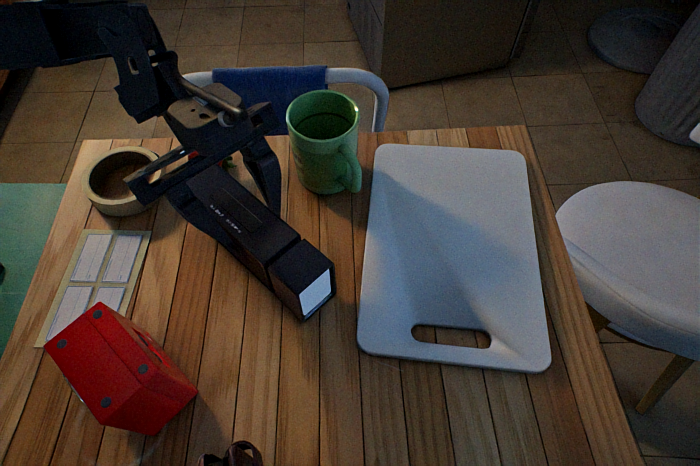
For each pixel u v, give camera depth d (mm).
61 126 1932
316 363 458
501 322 467
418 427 424
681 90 1664
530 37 2165
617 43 2055
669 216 1044
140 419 387
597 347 460
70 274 518
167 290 506
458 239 520
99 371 366
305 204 564
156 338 477
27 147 1872
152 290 506
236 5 2367
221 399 442
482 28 1851
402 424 426
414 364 455
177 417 435
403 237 524
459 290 486
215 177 499
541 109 1915
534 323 465
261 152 443
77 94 2035
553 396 436
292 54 2152
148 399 377
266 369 456
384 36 1776
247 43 2202
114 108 1983
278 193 466
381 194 558
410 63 1909
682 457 1226
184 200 417
